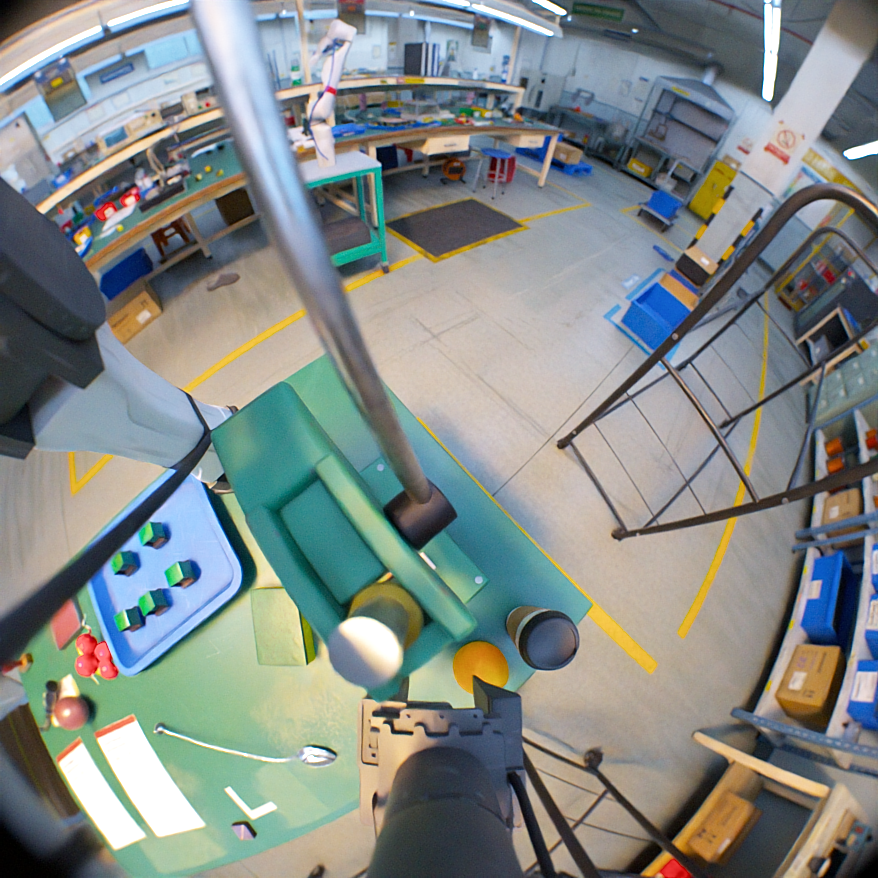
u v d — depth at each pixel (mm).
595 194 3036
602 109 3785
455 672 254
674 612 952
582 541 1092
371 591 111
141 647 214
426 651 107
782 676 617
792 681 549
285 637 255
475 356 1466
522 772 101
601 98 3612
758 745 523
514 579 347
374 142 1370
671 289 1920
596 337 1644
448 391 1355
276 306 1520
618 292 1921
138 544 284
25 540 589
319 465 132
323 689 254
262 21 1825
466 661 254
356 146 1323
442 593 112
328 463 133
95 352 68
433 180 2578
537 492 1175
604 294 1876
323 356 476
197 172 1068
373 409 89
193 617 242
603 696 786
